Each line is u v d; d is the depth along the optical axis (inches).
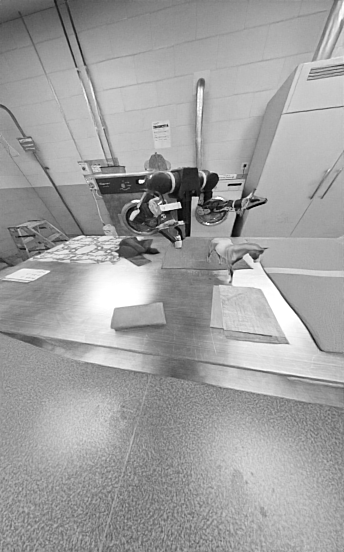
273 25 47.73
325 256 20.09
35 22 54.10
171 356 10.27
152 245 27.18
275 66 53.21
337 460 23.40
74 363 38.32
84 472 23.65
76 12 51.37
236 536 18.84
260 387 26.55
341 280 15.52
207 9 47.45
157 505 20.92
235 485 21.96
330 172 54.08
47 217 114.81
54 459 24.94
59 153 84.78
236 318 11.85
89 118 71.51
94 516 20.47
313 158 51.98
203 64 55.22
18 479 23.41
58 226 124.28
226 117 64.31
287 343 10.12
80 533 19.52
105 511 20.74
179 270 19.16
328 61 37.92
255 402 29.89
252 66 53.93
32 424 28.79
